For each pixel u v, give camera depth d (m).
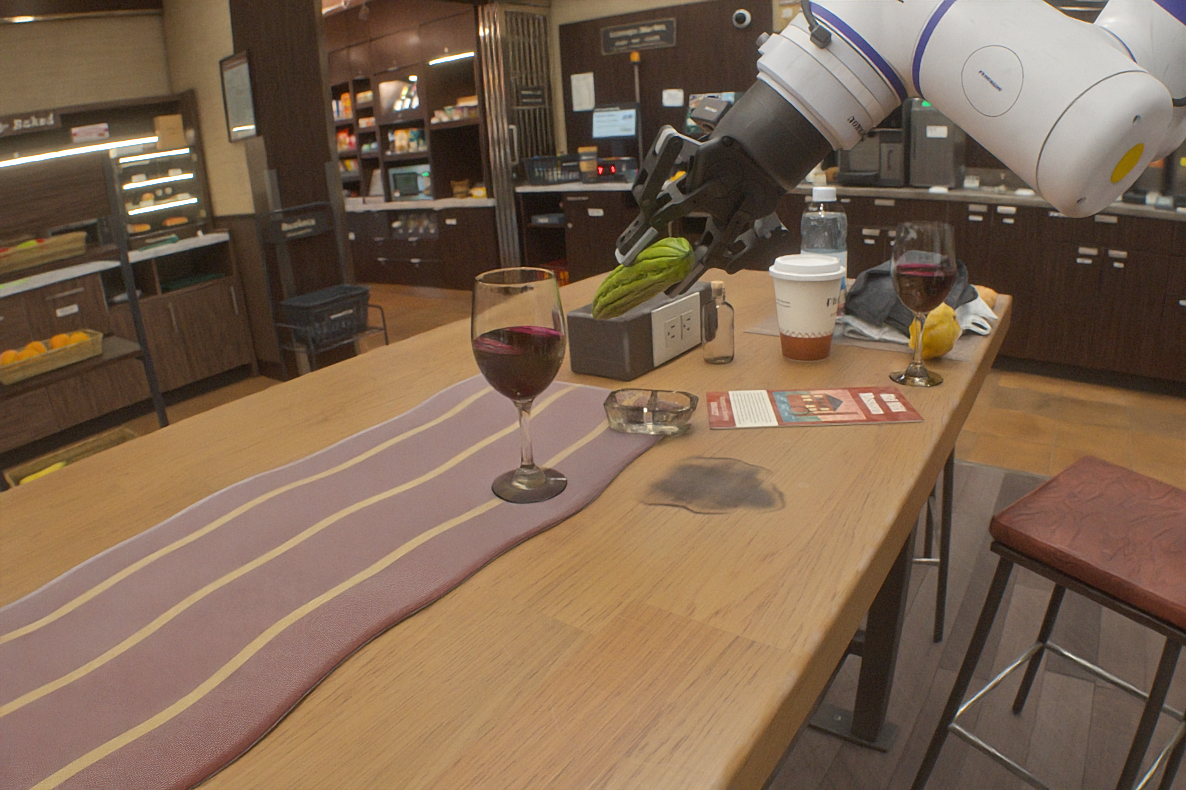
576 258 4.857
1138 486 1.014
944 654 1.616
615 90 4.875
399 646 0.414
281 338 3.860
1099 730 1.309
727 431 0.692
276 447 0.716
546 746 0.337
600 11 4.730
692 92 4.555
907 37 0.412
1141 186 3.018
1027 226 3.120
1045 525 0.954
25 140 3.175
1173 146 0.456
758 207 0.531
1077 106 0.334
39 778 0.293
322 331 3.498
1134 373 3.025
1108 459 2.472
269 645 0.410
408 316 5.342
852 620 0.464
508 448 0.680
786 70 0.453
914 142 3.410
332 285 3.894
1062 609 1.709
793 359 0.884
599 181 4.868
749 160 0.502
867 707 1.358
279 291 3.714
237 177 3.634
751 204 0.518
